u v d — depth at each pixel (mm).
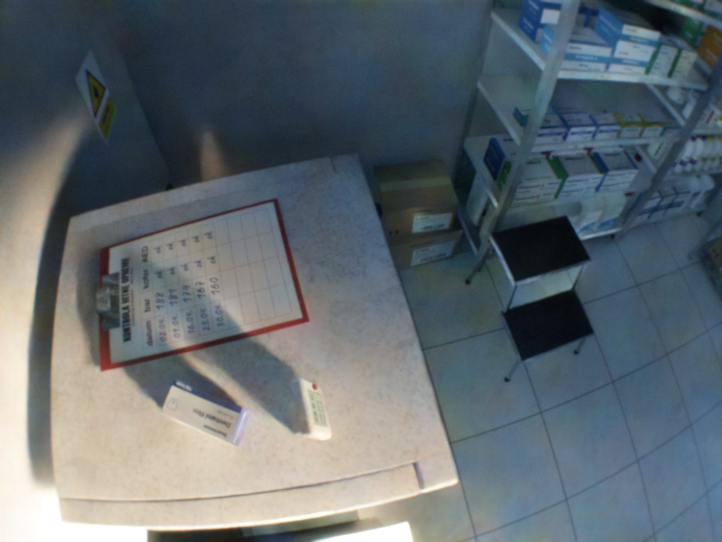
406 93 1656
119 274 620
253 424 510
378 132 1814
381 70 1534
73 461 463
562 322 1725
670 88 1524
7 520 346
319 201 694
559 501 1497
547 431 1679
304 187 710
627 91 1643
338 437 502
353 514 1529
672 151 1562
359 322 584
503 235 1700
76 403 511
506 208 1682
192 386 495
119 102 1169
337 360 556
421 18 1355
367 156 1928
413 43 1448
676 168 1752
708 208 2268
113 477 458
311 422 457
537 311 1757
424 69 1564
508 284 2077
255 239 651
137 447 485
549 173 1618
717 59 1094
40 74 664
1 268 522
